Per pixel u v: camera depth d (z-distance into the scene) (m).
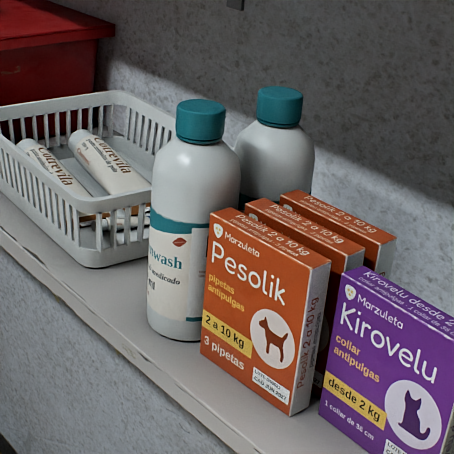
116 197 0.663
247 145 0.605
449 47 0.617
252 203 0.569
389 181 0.694
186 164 0.554
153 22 0.904
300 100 0.601
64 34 0.910
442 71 0.627
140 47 0.933
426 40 0.632
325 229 0.540
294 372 0.523
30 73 0.913
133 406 1.136
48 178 0.689
